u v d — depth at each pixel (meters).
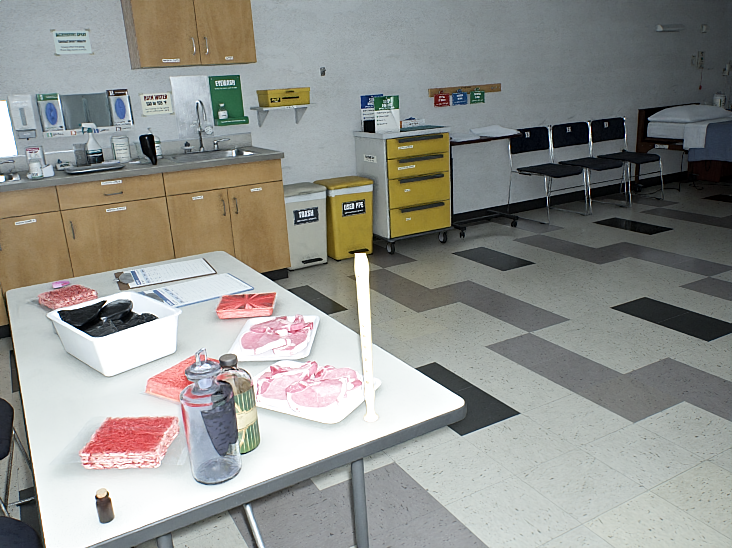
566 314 3.644
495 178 6.000
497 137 5.350
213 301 1.923
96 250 3.857
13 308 1.968
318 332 1.643
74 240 3.784
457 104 5.541
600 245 4.958
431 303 3.941
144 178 3.896
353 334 1.618
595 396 2.737
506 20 5.647
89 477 1.086
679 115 6.331
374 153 4.883
